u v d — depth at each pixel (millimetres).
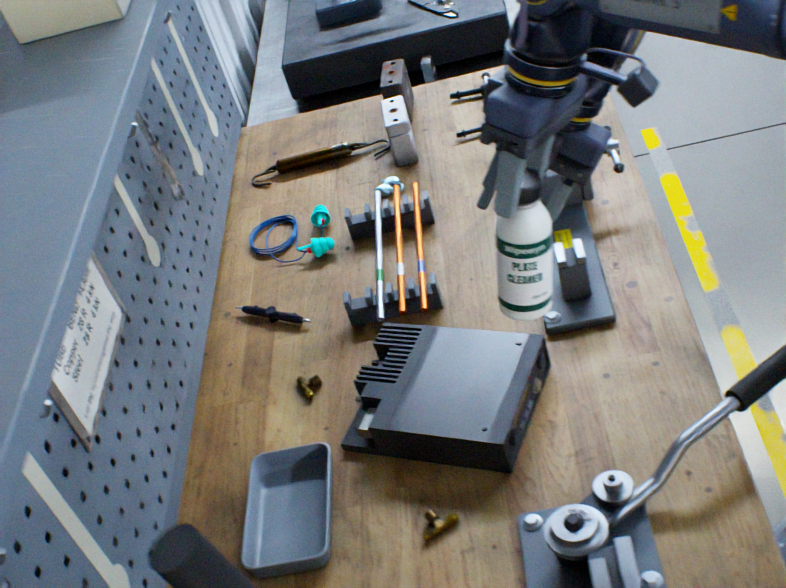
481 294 1439
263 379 1422
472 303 1430
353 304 1445
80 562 991
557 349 1324
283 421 1352
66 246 723
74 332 1073
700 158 3030
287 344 1464
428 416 1222
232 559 1204
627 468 1160
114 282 1208
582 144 1024
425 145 1758
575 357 1306
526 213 990
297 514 1225
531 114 880
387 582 1128
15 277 709
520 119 887
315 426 1330
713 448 1151
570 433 1217
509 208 975
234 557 1206
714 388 1213
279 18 2437
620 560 1009
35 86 939
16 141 865
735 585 1023
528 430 1237
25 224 759
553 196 1077
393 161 1746
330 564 1164
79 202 764
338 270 1561
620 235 1459
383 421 1234
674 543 1075
